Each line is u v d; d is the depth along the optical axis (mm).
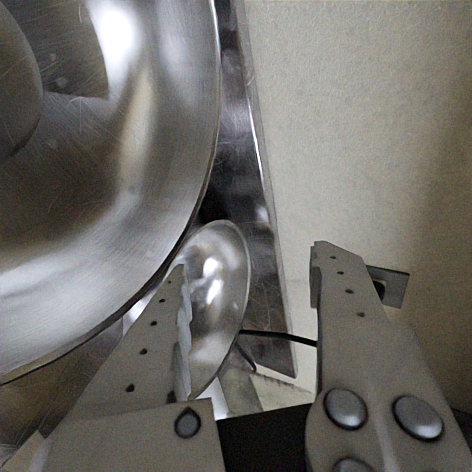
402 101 247
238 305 417
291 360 605
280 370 666
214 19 211
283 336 404
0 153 196
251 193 350
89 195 228
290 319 532
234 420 53
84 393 64
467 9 197
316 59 256
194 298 411
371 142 281
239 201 369
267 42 264
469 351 404
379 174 298
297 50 258
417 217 309
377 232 344
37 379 244
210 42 216
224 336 405
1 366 129
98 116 233
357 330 59
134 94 240
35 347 143
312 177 336
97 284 190
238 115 290
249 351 666
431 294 368
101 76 228
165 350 73
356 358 54
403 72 234
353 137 285
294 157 329
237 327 408
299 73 269
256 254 424
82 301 178
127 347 75
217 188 371
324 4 229
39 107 212
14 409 232
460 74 220
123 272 199
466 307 357
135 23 221
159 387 63
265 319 540
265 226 377
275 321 528
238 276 415
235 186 355
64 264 199
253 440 50
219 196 379
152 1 212
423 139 259
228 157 330
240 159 325
